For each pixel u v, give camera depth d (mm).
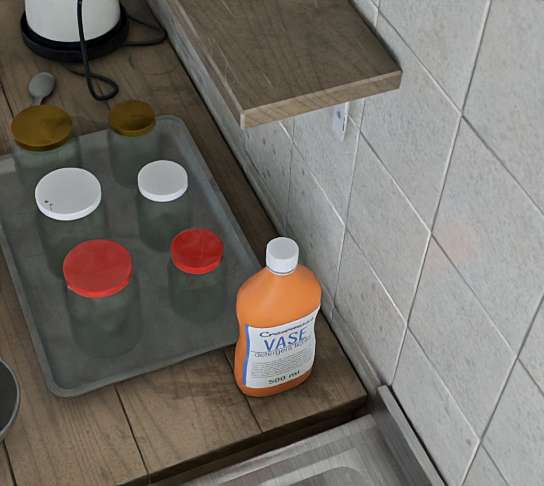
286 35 888
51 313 1259
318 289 1079
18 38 1620
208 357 1228
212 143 1479
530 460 864
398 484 1116
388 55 876
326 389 1205
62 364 1210
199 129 1497
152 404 1181
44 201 1199
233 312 1273
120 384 1197
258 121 833
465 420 969
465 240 859
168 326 1254
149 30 1649
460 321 915
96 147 1455
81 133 1480
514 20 694
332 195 1136
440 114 836
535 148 716
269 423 1171
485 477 963
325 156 1121
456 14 765
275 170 1310
